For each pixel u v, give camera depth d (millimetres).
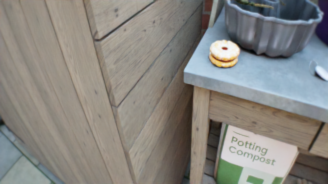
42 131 752
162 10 460
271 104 352
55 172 1135
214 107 456
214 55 405
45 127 692
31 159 1322
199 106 471
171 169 836
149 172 583
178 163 953
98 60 311
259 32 382
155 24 439
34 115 691
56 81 429
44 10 311
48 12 310
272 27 365
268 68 396
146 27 403
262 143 606
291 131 386
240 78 377
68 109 478
